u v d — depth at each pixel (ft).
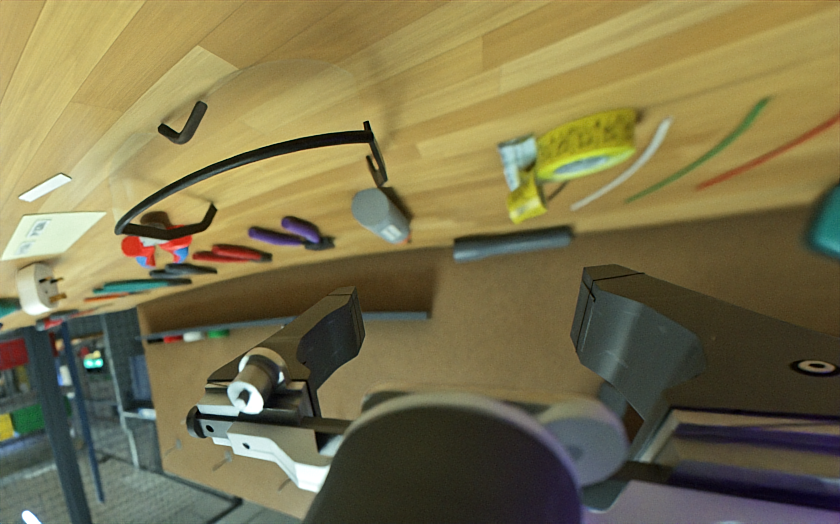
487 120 0.186
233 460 3.012
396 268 1.223
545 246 0.492
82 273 1.396
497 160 0.262
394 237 0.655
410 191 0.494
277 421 0.304
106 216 0.743
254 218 0.843
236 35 0.173
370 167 0.378
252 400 0.293
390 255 1.218
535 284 0.646
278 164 0.476
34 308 1.126
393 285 1.282
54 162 0.435
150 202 0.412
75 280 1.523
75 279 1.499
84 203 0.637
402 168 0.396
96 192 0.587
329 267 1.574
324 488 0.177
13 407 4.811
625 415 0.454
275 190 0.614
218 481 3.297
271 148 0.258
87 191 0.575
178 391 3.352
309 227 0.866
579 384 0.599
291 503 2.548
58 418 4.978
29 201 0.570
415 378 1.372
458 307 1.013
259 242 1.159
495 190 0.364
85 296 2.124
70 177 0.501
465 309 0.984
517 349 0.815
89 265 1.267
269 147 0.259
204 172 0.324
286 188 0.596
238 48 0.191
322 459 0.239
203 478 3.493
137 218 0.789
